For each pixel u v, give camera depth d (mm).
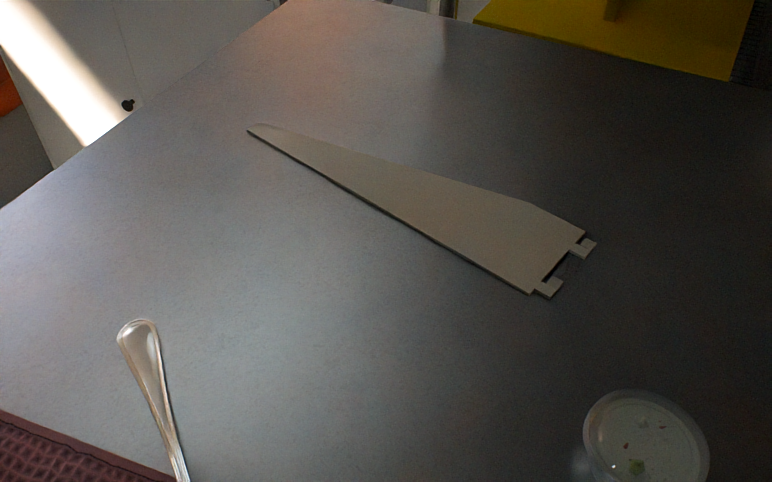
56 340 421
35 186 533
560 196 520
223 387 395
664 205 511
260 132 579
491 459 361
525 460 360
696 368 403
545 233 484
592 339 419
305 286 453
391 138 577
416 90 633
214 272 463
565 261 469
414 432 373
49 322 432
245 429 375
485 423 377
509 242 478
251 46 698
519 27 798
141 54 1420
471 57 678
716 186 527
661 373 400
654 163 549
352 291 449
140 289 452
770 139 573
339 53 686
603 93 628
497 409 383
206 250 479
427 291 449
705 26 797
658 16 817
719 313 434
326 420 379
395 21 738
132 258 473
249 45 700
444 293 448
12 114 2182
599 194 521
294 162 553
